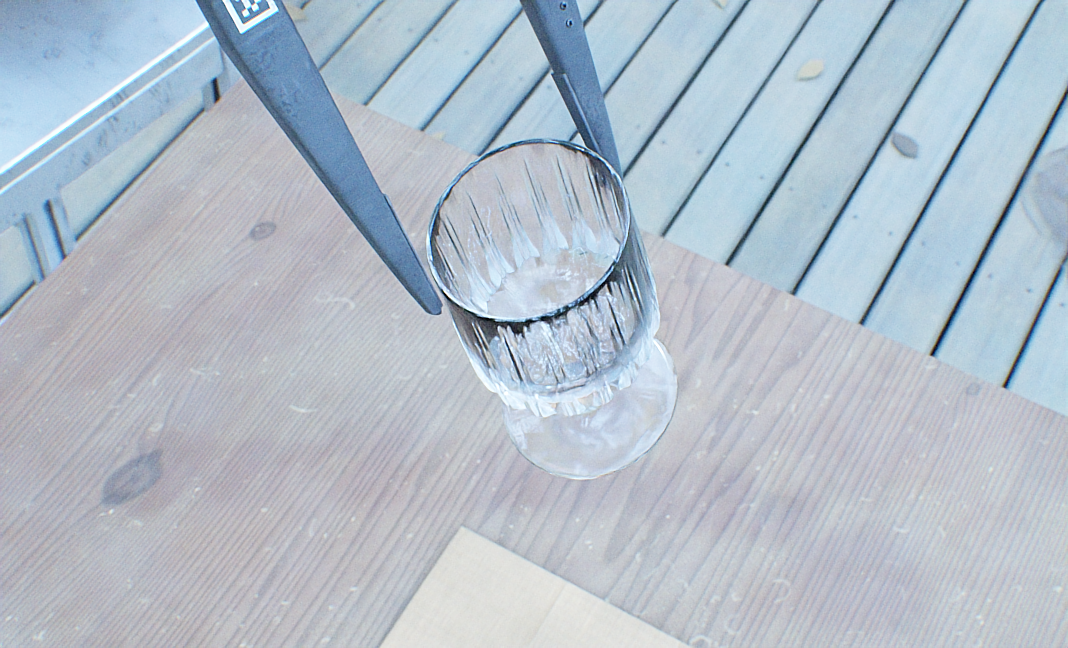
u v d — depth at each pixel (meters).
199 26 1.312
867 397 1.082
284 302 1.123
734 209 2.250
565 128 2.340
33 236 1.869
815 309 1.127
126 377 1.083
